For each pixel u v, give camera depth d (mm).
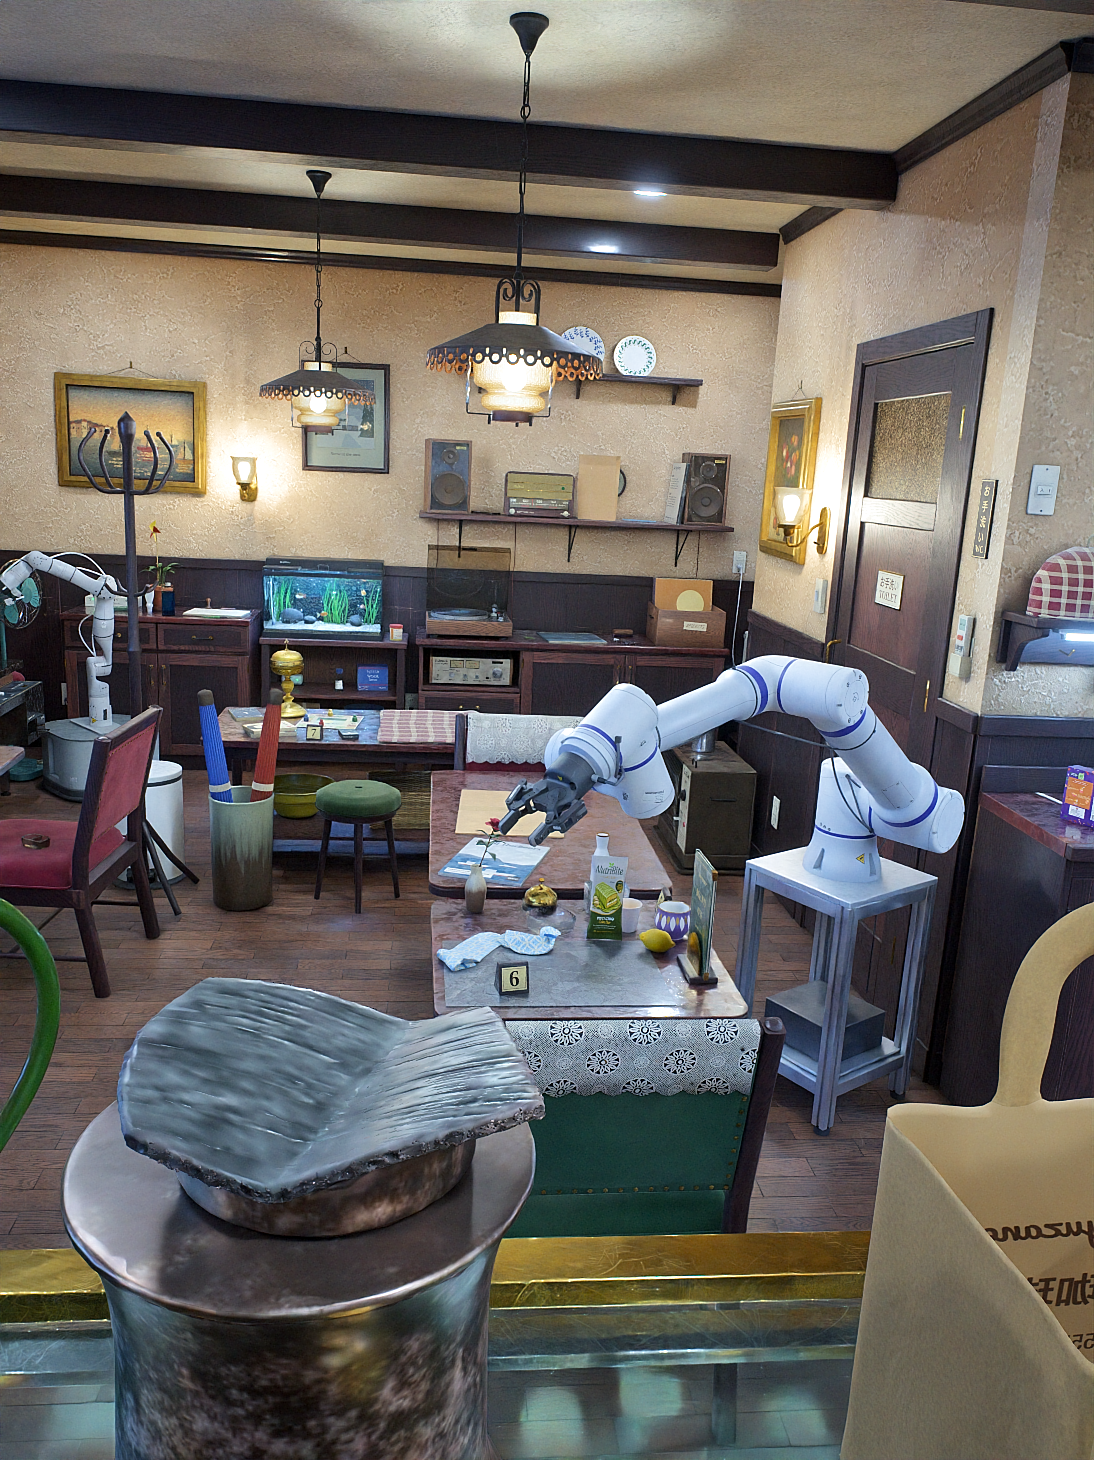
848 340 3918
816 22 2527
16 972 3542
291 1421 288
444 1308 298
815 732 4109
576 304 5911
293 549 6060
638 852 3004
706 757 4877
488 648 5812
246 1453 290
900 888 2846
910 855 3286
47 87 3238
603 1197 1957
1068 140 2612
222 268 5702
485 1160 329
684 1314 684
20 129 3256
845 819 2856
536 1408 2005
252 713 4659
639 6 2490
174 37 2825
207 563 6013
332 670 6199
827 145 3448
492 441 6031
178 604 6061
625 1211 1949
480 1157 330
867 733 2414
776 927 4209
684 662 5935
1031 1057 517
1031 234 2731
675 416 6096
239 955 3742
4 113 3242
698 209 4367
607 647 5857
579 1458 1908
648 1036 1709
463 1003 2110
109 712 5425
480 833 3077
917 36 2576
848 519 3871
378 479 6019
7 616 5369
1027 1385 402
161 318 5728
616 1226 1944
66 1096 2885
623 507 6182
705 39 2659
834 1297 701
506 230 4612
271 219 4515
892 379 3529
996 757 2949
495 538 6153
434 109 3295
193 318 5743
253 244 5593
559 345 2619
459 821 3171
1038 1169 533
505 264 5785
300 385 4082
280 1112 310
